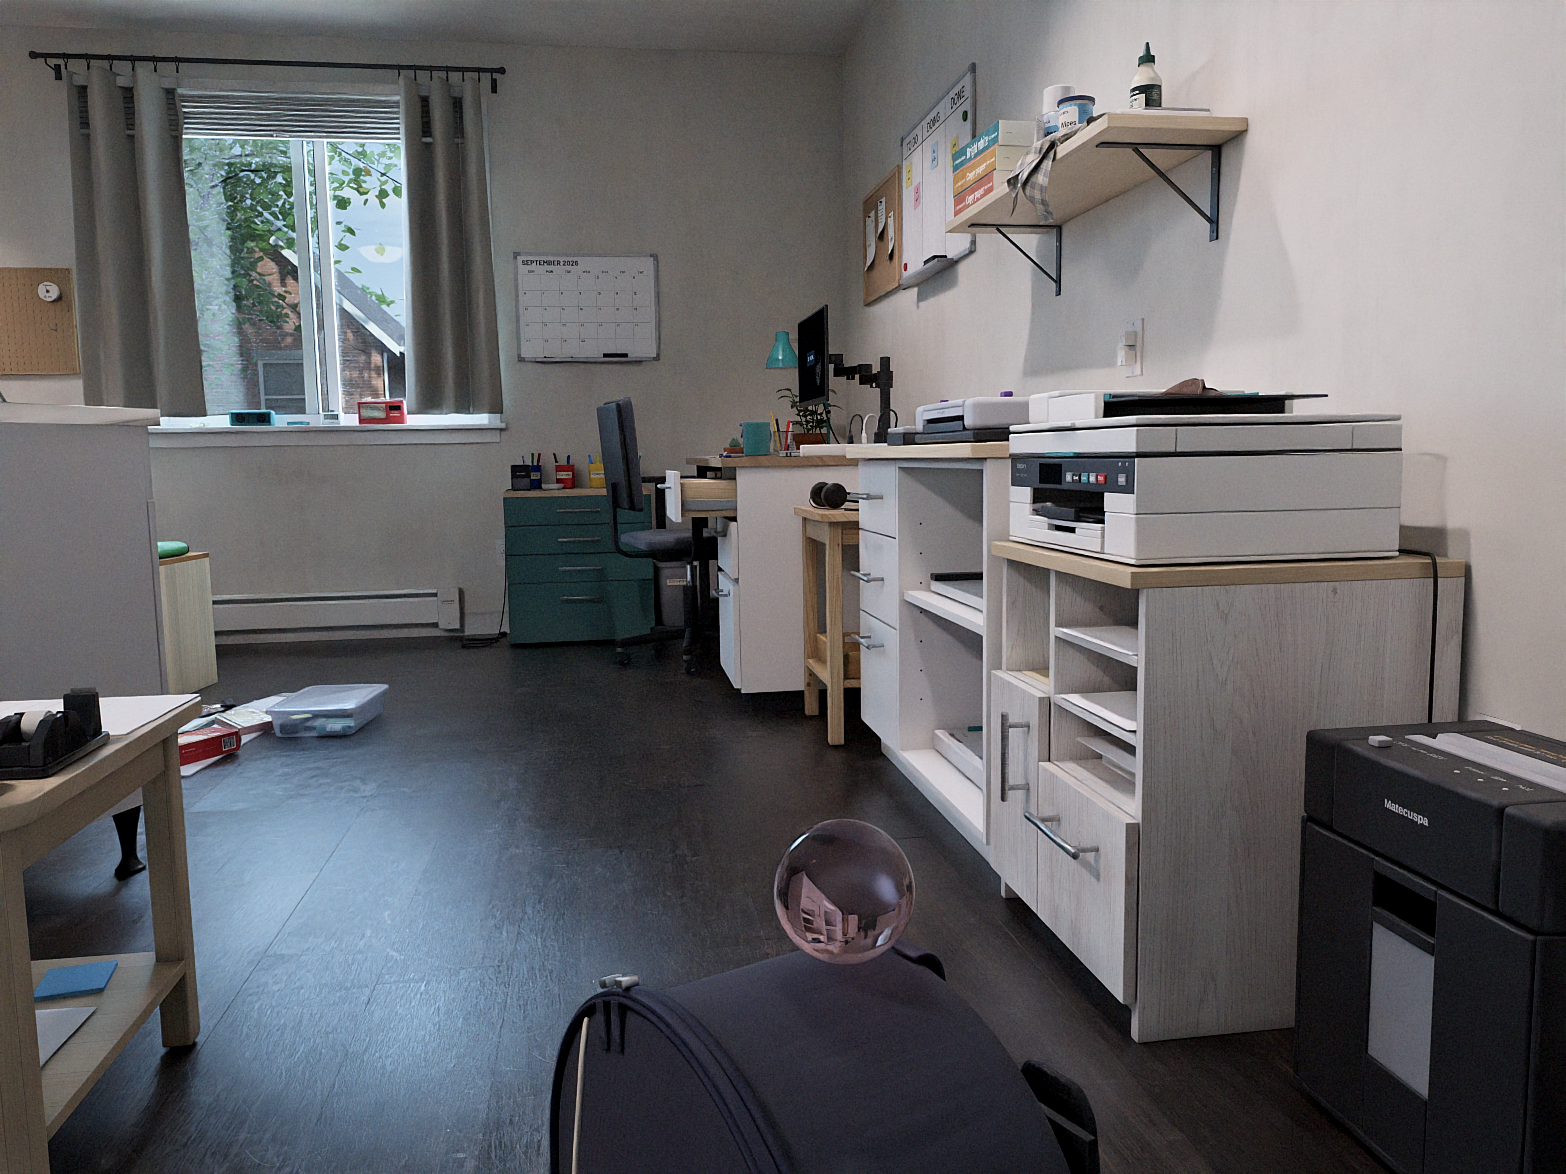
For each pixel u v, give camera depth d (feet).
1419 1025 4.073
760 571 10.788
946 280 11.712
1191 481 4.609
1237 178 6.375
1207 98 6.657
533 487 15.719
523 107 15.556
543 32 15.062
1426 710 4.774
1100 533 4.886
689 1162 1.800
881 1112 1.821
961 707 8.241
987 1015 4.987
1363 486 4.729
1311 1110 4.231
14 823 3.308
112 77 14.460
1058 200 7.912
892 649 8.299
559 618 15.057
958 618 6.849
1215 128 6.220
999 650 6.257
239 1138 4.174
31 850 3.581
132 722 4.315
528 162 15.641
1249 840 4.710
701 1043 1.836
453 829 7.622
